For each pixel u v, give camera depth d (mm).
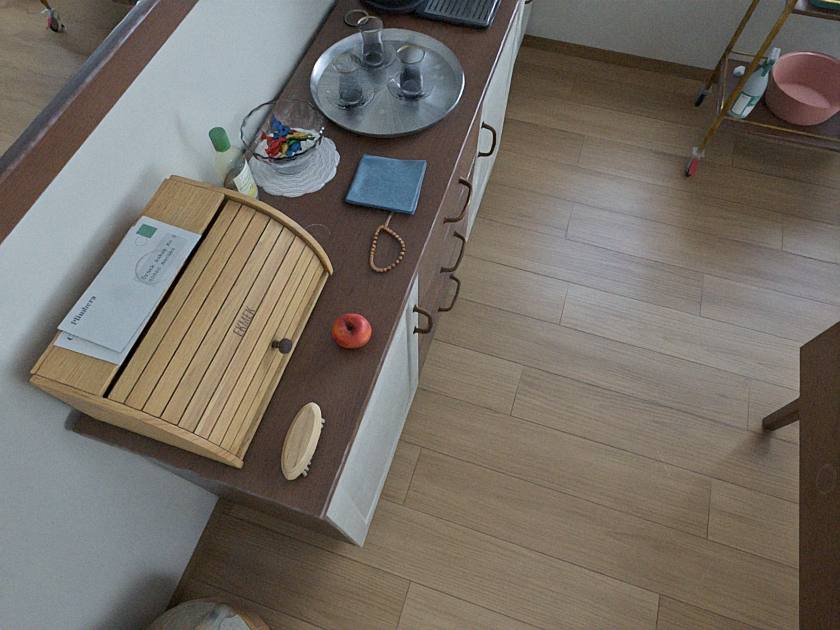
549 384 1851
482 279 2046
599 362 1886
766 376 1854
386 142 1206
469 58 1330
